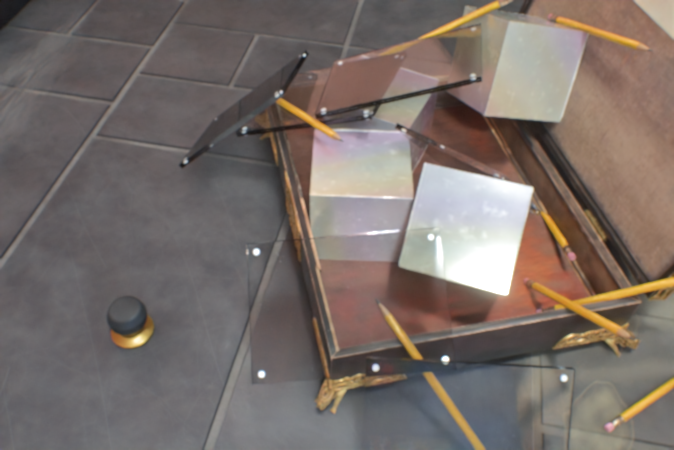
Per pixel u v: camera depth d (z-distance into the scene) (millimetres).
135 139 874
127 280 714
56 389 624
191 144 870
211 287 711
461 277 589
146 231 763
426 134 806
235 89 961
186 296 701
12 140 866
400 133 697
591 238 668
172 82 964
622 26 659
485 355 625
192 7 1111
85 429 597
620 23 662
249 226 773
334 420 609
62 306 689
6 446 585
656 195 612
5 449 583
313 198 634
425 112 755
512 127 809
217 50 1024
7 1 1049
